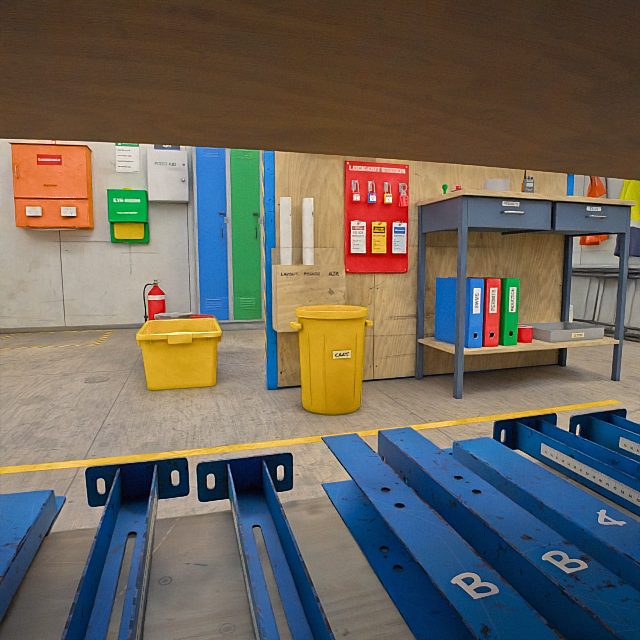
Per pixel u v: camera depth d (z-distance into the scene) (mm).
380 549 432
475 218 1944
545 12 255
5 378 2386
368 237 2231
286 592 370
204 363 2211
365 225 2196
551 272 2581
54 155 3780
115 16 259
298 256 2144
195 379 2213
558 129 486
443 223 2082
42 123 454
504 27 274
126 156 4133
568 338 2226
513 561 329
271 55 316
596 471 529
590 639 260
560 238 2573
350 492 539
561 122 462
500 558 344
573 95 385
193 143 548
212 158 3926
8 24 261
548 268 2571
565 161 639
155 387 2166
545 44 295
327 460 1393
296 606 354
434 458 489
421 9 256
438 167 2308
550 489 475
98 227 4137
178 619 341
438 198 2092
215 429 1658
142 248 4266
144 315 4241
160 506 1118
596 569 301
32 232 3986
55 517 475
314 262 2169
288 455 553
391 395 2087
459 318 1976
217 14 261
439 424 1699
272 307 2138
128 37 285
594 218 2129
